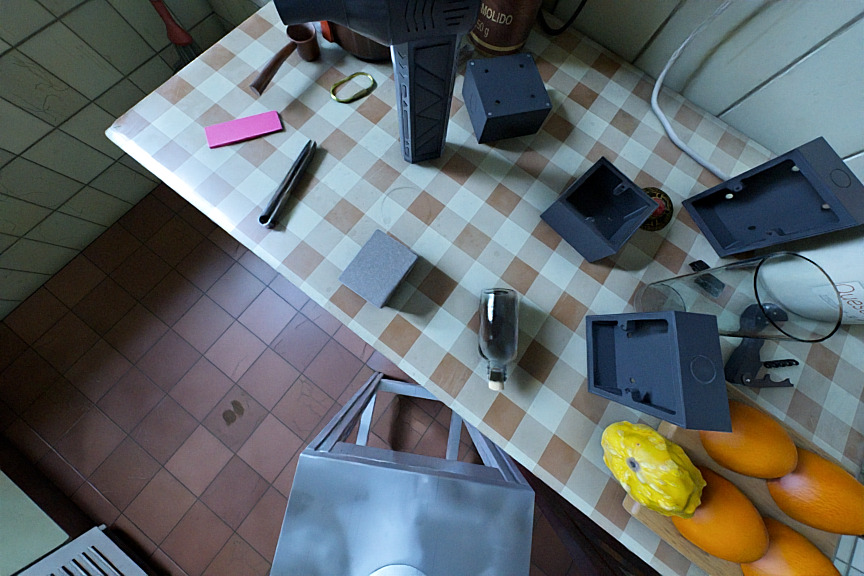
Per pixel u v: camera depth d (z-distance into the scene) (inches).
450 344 9.14
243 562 31.50
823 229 7.82
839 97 9.61
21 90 25.86
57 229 34.27
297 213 9.79
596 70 12.15
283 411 35.16
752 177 9.41
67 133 29.98
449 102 8.18
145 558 30.99
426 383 8.85
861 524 7.05
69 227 35.12
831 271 8.42
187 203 40.34
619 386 9.00
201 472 33.14
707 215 10.77
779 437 7.40
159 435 33.70
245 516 32.47
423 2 5.20
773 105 10.75
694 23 10.31
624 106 11.82
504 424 8.71
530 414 8.83
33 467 31.92
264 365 36.21
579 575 33.39
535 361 9.20
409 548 12.37
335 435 15.50
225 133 10.14
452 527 12.66
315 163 10.26
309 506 12.47
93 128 31.35
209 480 33.02
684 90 12.06
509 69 10.09
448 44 6.34
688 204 10.77
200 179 9.83
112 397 34.24
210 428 34.21
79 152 31.63
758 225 9.80
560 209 9.25
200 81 10.71
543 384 9.06
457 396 8.80
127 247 38.37
